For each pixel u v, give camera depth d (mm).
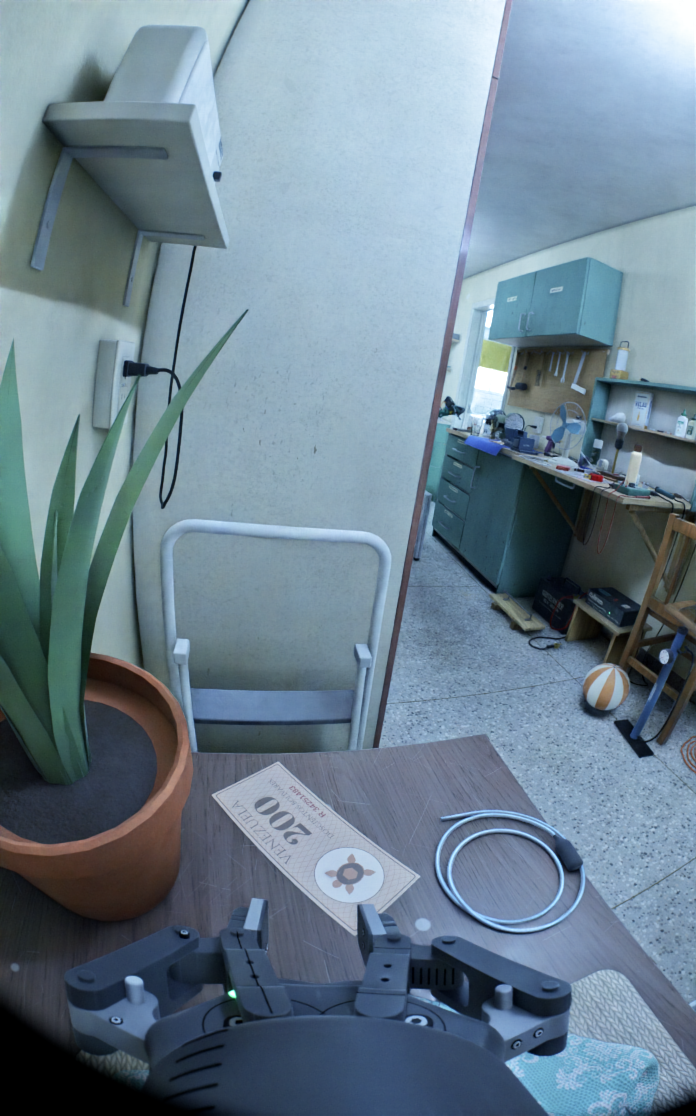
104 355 451
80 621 152
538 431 3095
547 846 269
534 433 3181
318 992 65
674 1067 71
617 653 1917
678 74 938
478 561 2812
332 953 166
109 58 218
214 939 87
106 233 381
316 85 585
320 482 788
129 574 690
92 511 133
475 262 3881
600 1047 96
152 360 635
